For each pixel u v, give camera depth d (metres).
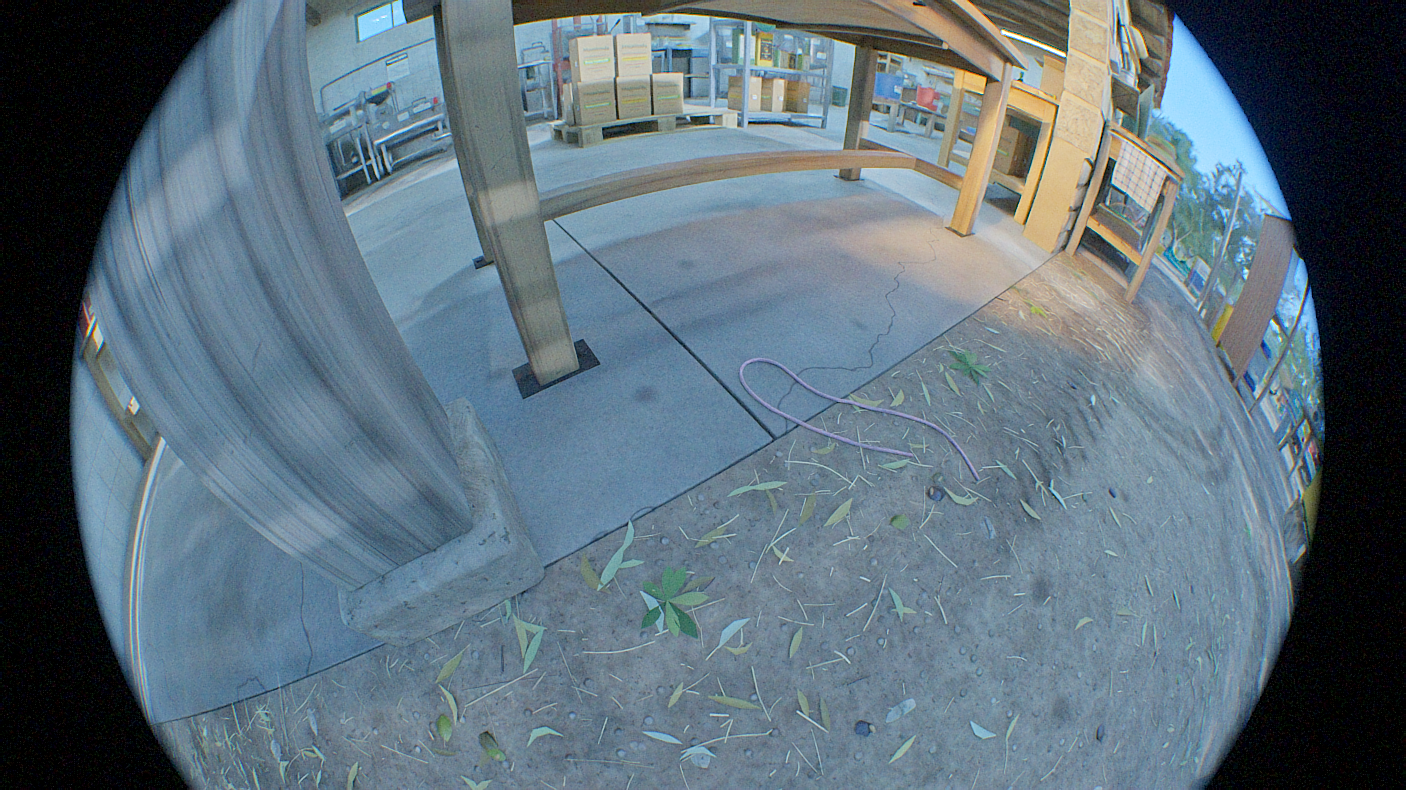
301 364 0.147
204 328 0.082
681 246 0.949
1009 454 0.532
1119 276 1.329
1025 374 0.666
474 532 0.333
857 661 0.359
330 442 0.187
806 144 2.036
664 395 0.612
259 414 0.137
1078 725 0.228
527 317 0.522
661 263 0.889
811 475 0.520
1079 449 0.531
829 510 0.485
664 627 0.394
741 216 1.095
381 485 0.235
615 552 0.450
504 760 0.278
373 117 2.577
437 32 0.421
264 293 0.108
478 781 0.254
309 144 0.131
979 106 4.107
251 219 0.081
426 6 0.342
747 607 0.408
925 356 0.686
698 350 0.680
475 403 0.605
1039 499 0.472
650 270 0.867
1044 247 1.257
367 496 0.231
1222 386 0.757
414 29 2.031
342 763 0.208
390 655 0.333
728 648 0.377
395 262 1.052
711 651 0.377
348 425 0.192
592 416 0.585
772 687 0.348
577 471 0.522
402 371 0.297
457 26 0.202
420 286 0.901
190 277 0.061
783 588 0.421
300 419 0.163
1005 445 0.544
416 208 1.514
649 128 2.366
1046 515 0.452
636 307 0.768
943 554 0.432
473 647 0.361
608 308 0.768
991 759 0.246
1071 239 1.268
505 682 0.339
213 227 0.062
